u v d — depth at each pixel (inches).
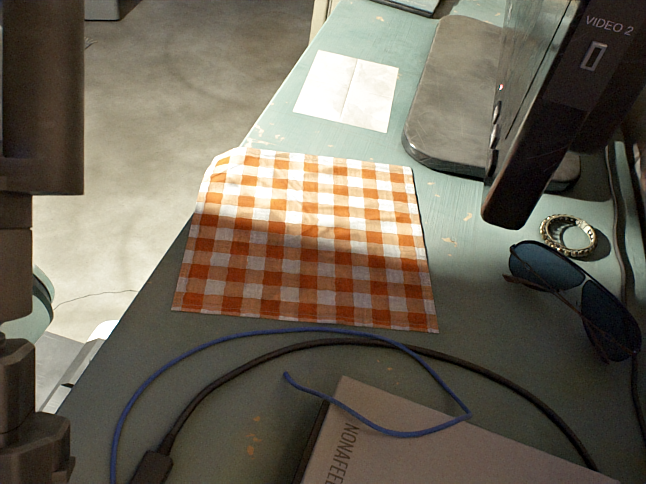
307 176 25.33
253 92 86.26
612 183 28.31
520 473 15.17
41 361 43.60
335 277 21.46
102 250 60.52
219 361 18.29
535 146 17.06
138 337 18.47
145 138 74.74
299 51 97.31
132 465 15.64
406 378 18.88
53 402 40.63
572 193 27.55
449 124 28.66
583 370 20.19
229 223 22.62
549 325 21.43
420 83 31.19
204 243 21.68
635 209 27.39
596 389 19.70
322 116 28.98
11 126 9.69
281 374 18.29
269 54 95.06
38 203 63.87
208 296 19.97
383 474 14.60
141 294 19.67
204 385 17.63
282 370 18.40
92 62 85.45
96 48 88.36
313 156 26.43
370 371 18.86
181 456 16.00
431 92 30.64
